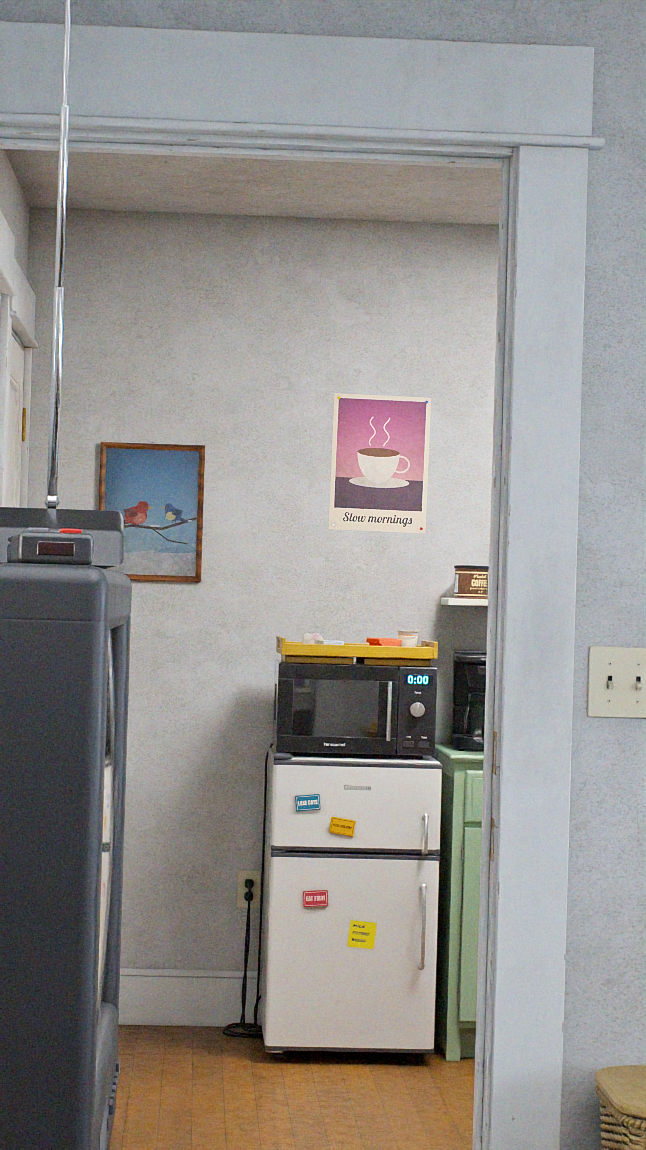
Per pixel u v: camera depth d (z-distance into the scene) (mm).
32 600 1398
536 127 3600
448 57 3593
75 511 1721
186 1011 6861
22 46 3557
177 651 6890
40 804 1397
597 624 3624
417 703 6461
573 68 3604
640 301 3634
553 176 3606
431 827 6374
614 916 3620
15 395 6695
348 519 6921
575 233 3607
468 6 3624
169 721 6886
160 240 6901
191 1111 5734
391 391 6934
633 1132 3281
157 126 3557
